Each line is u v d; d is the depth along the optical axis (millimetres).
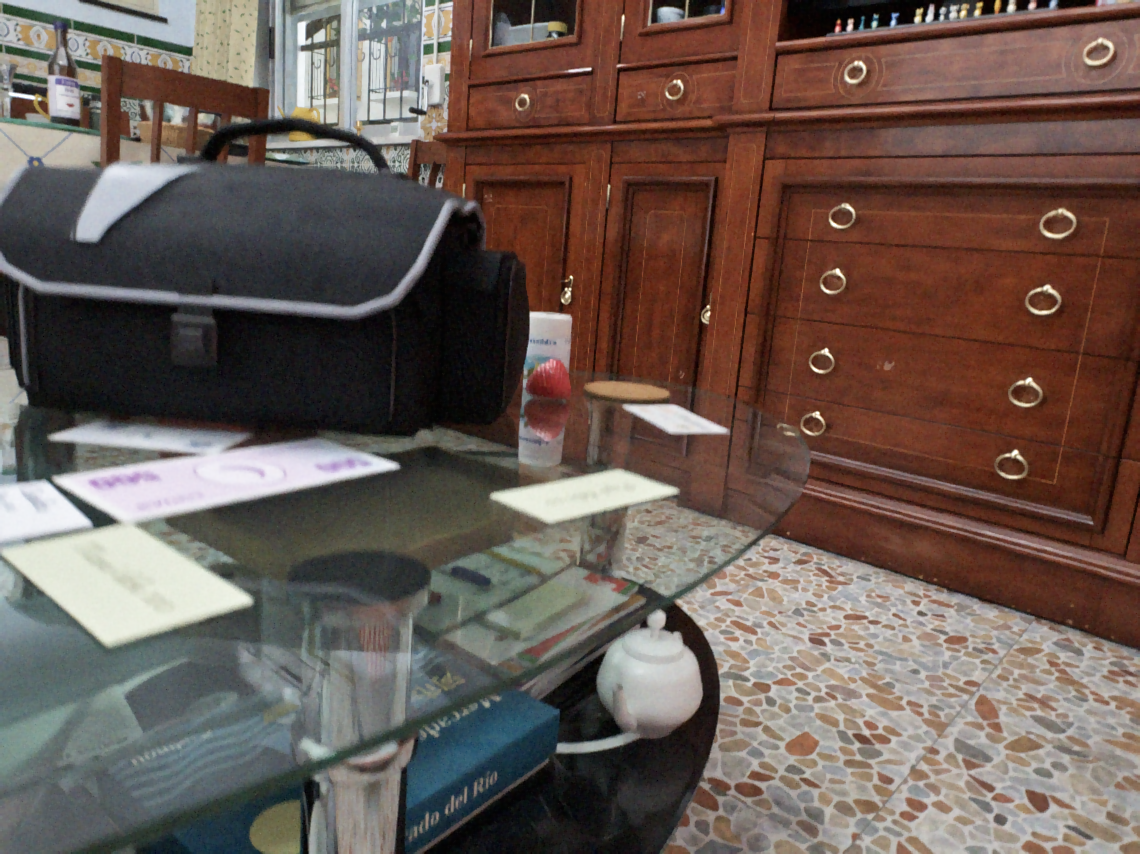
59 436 514
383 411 538
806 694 1109
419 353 548
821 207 1632
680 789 587
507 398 621
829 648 1250
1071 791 942
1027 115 1367
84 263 507
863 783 926
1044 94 1357
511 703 602
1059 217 1361
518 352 631
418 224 529
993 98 1416
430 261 579
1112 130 1297
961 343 1483
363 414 538
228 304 502
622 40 1959
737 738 994
